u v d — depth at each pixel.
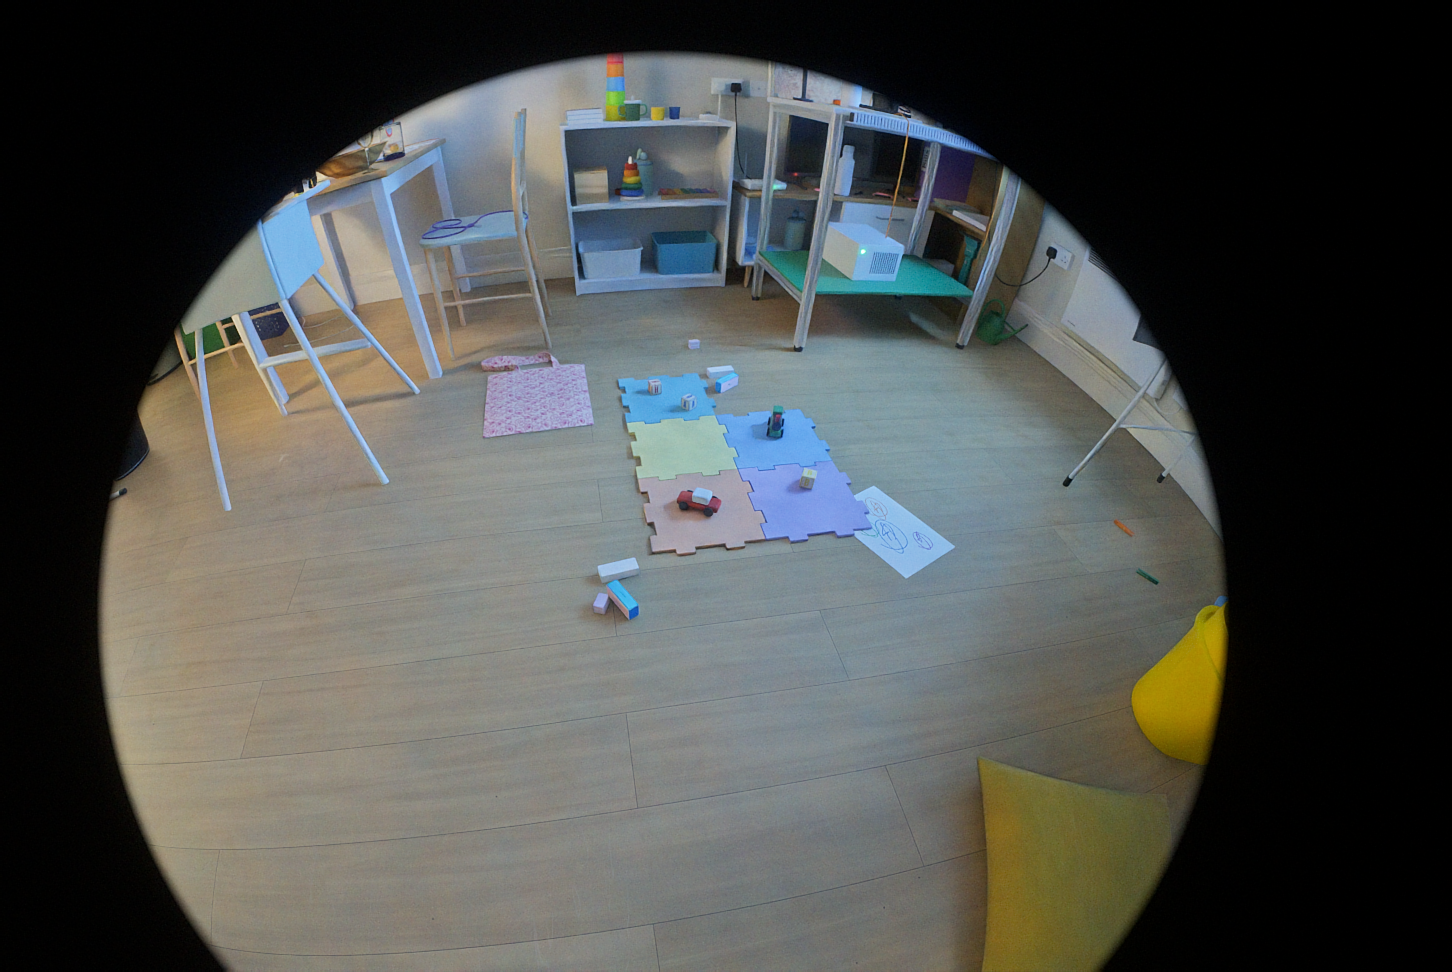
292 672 1.032
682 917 0.762
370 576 1.204
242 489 1.439
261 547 1.274
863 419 1.633
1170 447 1.499
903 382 1.805
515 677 1.030
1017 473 1.471
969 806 0.860
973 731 0.950
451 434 1.581
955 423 1.637
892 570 1.213
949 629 1.103
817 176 2.105
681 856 0.819
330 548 1.266
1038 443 1.583
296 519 1.341
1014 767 0.836
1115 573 1.215
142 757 0.889
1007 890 0.696
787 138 1.964
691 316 2.150
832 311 2.222
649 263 2.460
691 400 1.606
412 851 0.817
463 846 0.825
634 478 1.431
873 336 2.059
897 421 1.631
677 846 0.829
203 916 0.712
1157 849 0.673
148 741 0.913
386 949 0.720
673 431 1.561
